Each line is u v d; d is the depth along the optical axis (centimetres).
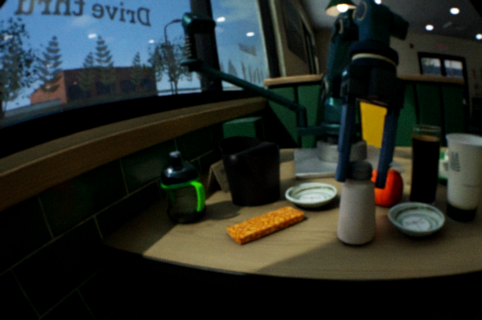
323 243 34.6
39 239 30.7
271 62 199.6
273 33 194.4
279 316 109.0
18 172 27.0
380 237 32.9
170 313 61.2
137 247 39.9
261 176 48.0
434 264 23.9
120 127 49.4
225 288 92.7
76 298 35.8
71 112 42.2
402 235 31.9
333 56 53.2
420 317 82.8
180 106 78.0
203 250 37.4
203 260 34.9
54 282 32.1
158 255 37.1
